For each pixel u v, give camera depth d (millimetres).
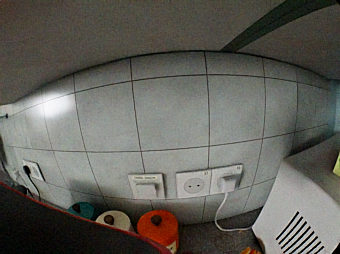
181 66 233
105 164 287
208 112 252
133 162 282
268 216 189
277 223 149
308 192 96
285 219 130
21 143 297
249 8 70
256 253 140
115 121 262
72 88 247
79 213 238
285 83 226
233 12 84
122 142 272
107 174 294
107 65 235
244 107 246
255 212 308
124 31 123
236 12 83
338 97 194
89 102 254
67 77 240
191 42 180
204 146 268
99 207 330
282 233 118
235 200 307
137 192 293
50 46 94
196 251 229
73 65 192
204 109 251
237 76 232
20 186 169
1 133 303
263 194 305
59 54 126
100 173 295
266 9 61
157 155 276
